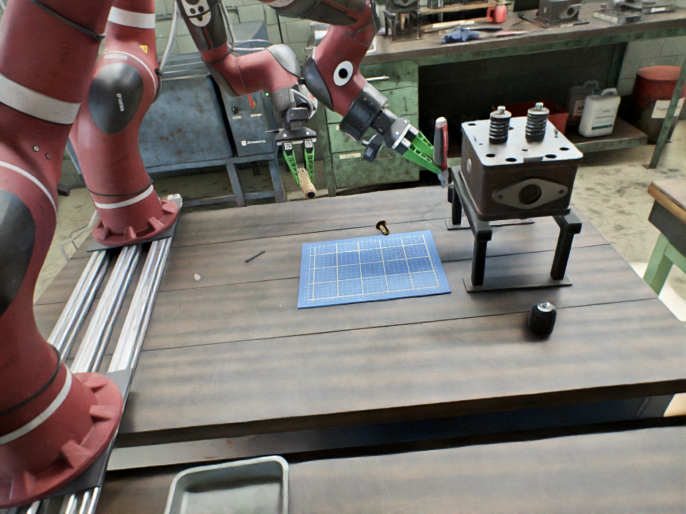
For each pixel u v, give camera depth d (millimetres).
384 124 880
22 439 547
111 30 1005
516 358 707
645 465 612
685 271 1061
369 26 787
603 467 615
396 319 804
